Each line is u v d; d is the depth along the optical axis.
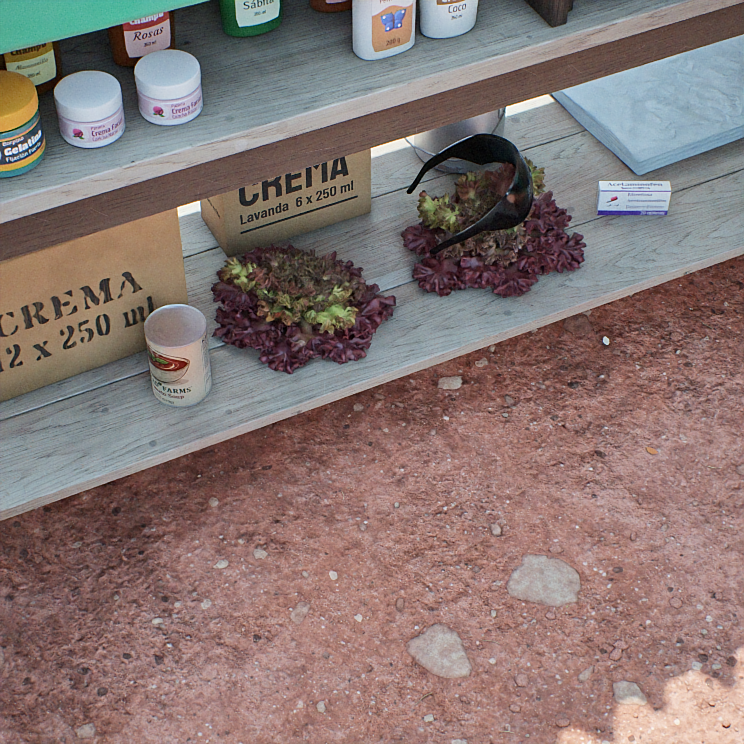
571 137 2.469
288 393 2.081
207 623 2.113
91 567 2.178
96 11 1.402
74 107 1.539
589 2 1.762
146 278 2.047
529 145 2.454
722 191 2.378
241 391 2.083
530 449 2.332
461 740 1.991
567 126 2.489
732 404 2.397
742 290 2.573
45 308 1.995
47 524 2.230
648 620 2.120
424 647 2.079
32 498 1.954
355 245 2.288
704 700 2.032
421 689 2.043
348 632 2.106
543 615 2.126
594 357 2.470
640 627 2.111
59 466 1.991
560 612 2.128
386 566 2.182
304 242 2.292
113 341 2.093
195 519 2.236
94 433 2.030
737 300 2.556
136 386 2.089
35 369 2.056
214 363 2.119
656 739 1.991
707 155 2.438
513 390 2.416
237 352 2.134
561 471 2.304
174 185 1.666
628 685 2.045
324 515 2.245
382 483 2.287
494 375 2.437
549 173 2.406
